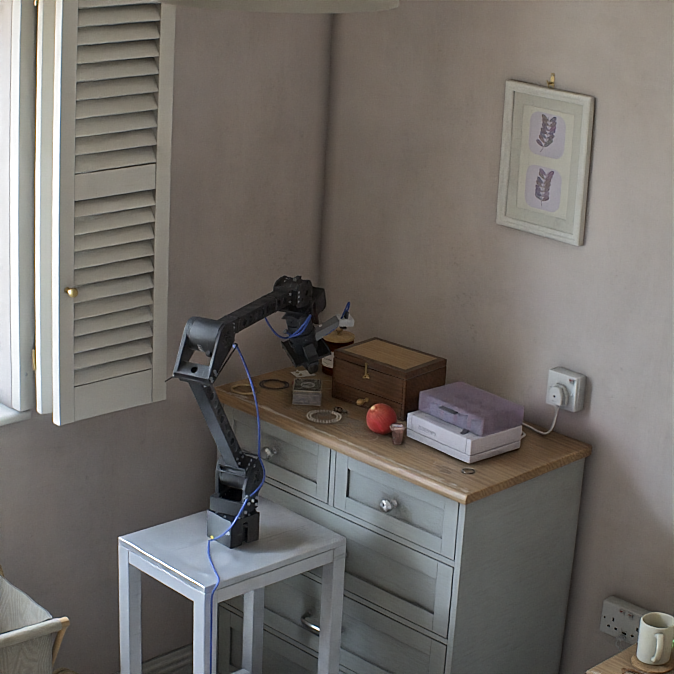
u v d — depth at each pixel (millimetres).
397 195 4124
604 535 3847
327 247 4343
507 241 3895
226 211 4080
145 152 3614
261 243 4197
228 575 3433
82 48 3424
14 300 3653
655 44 3480
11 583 3876
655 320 3626
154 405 4073
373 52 4088
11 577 3872
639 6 3489
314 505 3876
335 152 4253
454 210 3997
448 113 3949
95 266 3609
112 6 3495
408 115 4045
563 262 3785
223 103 3978
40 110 3475
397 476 3625
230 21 3923
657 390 3658
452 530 3562
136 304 3699
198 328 3318
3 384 3755
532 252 3846
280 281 3674
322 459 3823
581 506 3883
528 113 3765
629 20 3516
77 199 3506
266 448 3915
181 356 3322
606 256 3692
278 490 3959
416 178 4067
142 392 3780
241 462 3548
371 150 4159
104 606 4121
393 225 4154
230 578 3421
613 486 3801
